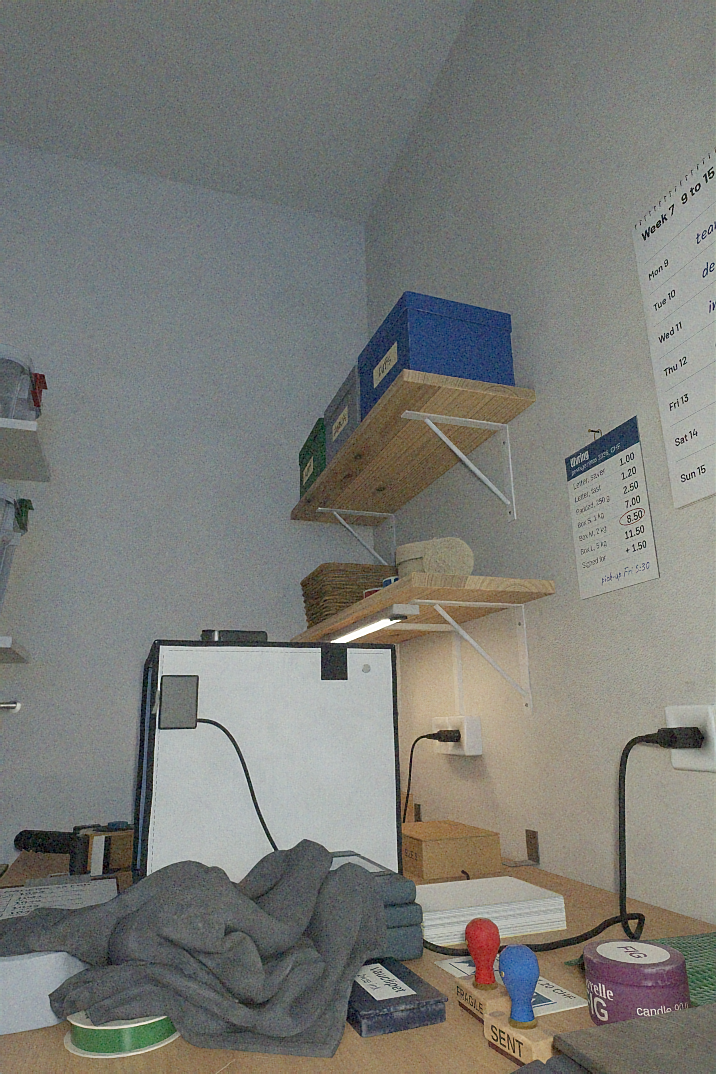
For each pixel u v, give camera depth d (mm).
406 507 1562
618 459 882
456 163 1431
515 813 1057
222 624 1576
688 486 759
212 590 1589
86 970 480
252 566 1636
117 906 500
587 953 474
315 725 827
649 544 819
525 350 1122
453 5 1412
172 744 768
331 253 1955
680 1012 379
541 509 1046
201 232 1832
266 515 1681
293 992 453
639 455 846
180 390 1693
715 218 748
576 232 1010
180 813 752
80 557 1512
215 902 466
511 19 1246
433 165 1550
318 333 1870
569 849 927
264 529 1670
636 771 818
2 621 1427
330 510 1582
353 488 1450
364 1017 450
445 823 1060
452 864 923
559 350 1030
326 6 1408
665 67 854
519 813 1046
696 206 776
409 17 1434
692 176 785
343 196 1912
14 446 1325
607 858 856
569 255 1022
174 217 1817
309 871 569
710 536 738
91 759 1414
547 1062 352
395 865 814
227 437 1702
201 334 1753
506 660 1112
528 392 1075
